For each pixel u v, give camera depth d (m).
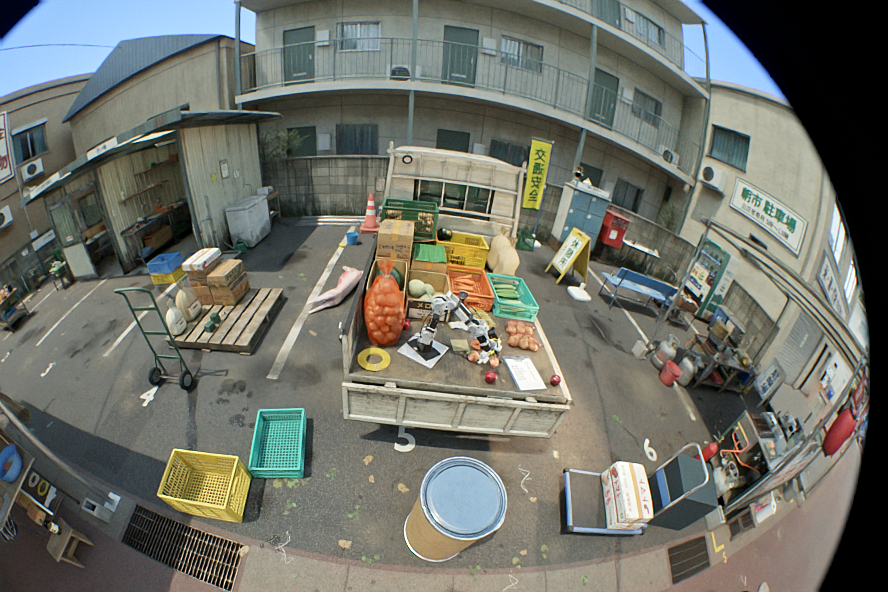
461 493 1.276
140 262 4.833
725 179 2.504
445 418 1.864
